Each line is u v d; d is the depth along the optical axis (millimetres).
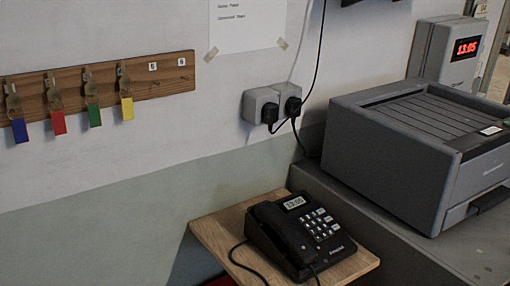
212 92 997
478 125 1065
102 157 903
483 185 999
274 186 1249
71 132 844
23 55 742
